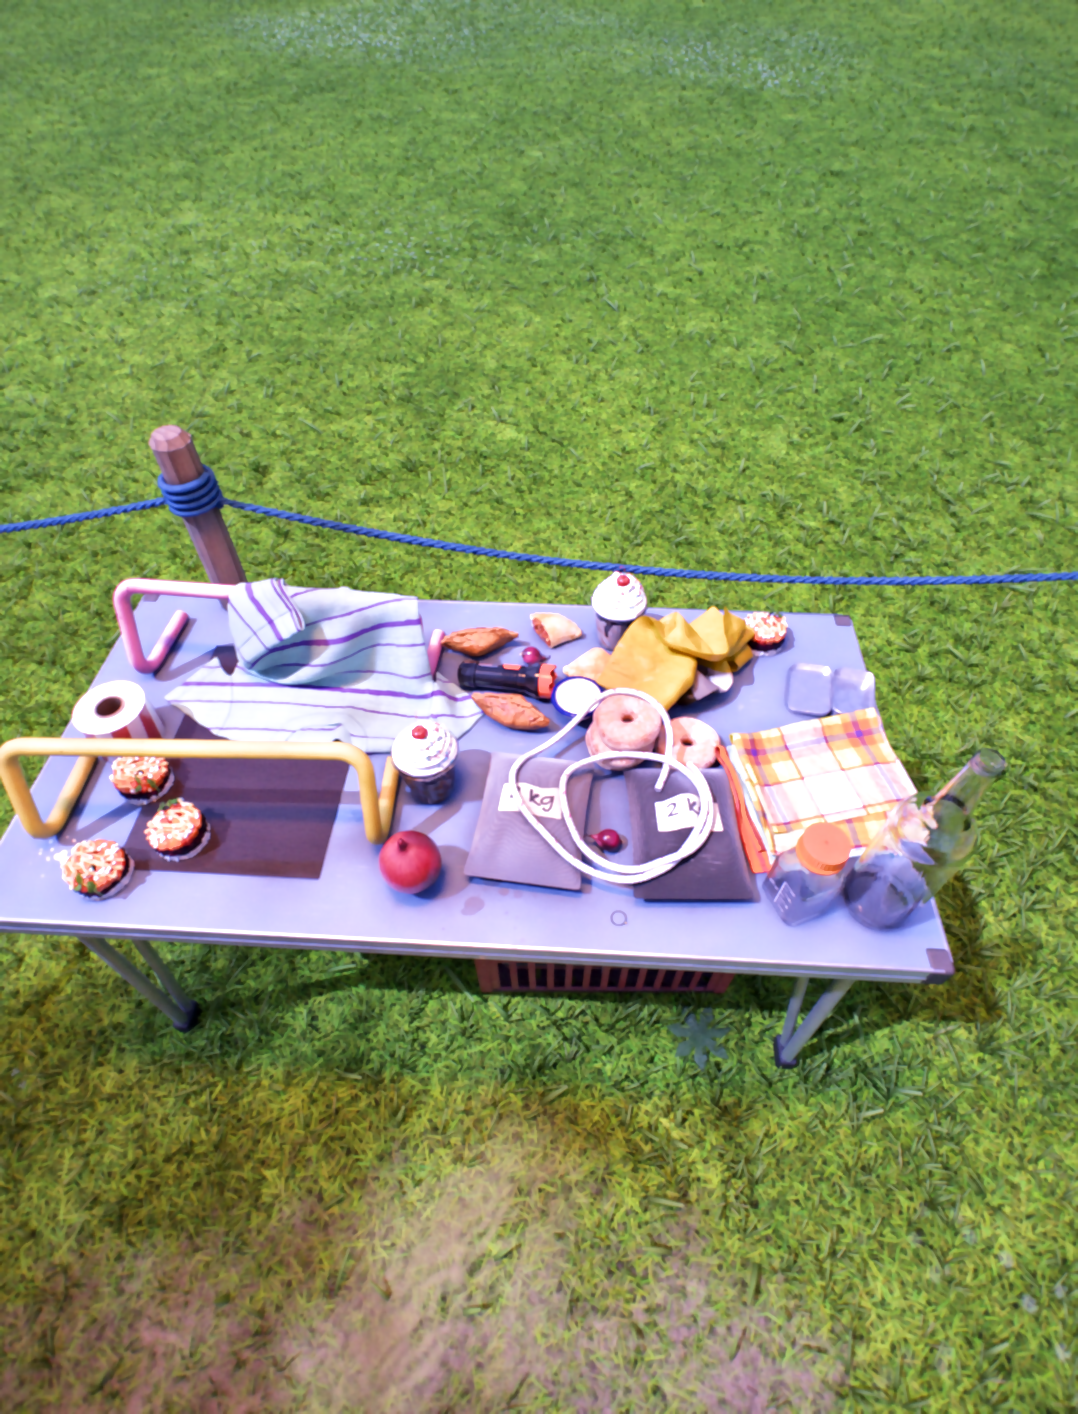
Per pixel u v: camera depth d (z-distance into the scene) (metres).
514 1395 1.089
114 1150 1.292
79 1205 1.242
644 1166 1.270
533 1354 1.118
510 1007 1.440
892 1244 1.199
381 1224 1.222
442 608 1.265
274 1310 1.153
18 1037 1.412
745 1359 1.112
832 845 0.815
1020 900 1.571
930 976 0.877
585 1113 1.322
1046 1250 1.193
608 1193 1.246
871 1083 1.350
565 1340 1.128
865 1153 1.280
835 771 1.030
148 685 1.160
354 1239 1.209
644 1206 1.234
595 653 1.139
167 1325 1.143
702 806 0.925
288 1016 1.432
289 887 0.942
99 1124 1.318
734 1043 1.395
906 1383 1.094
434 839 0.984
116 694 1.056
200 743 0.876
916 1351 1.117
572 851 0.925
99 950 1.091
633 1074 1.362
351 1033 1.412
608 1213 1.229
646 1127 1.308
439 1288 1.168
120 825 1.001
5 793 1.761
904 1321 1.139
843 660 1.182
